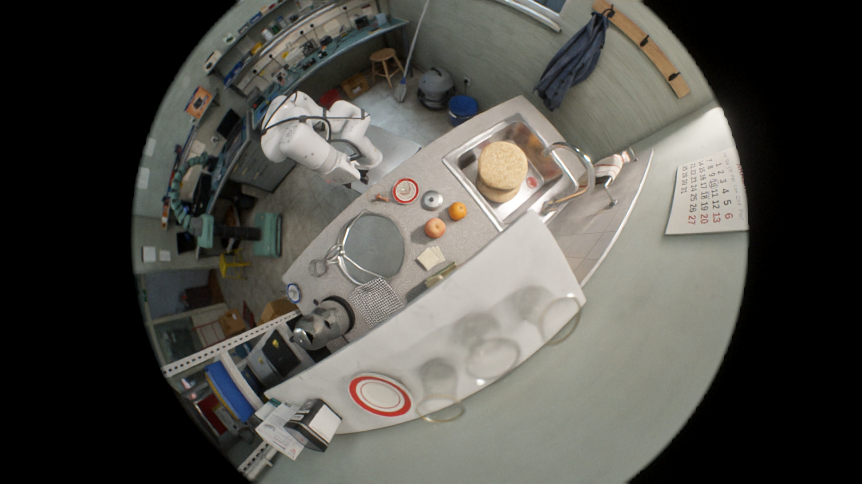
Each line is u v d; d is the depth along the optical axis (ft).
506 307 0.769
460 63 3.895
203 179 2.209
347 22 2.551
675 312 0.211
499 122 2.448
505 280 0.774
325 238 2.388
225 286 5.254
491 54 2.860
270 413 0.510
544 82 2.120
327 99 4.998
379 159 3.005
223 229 2.786
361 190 3.016
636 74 0.686
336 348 2.319
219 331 3.641
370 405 0.691
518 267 0.776
